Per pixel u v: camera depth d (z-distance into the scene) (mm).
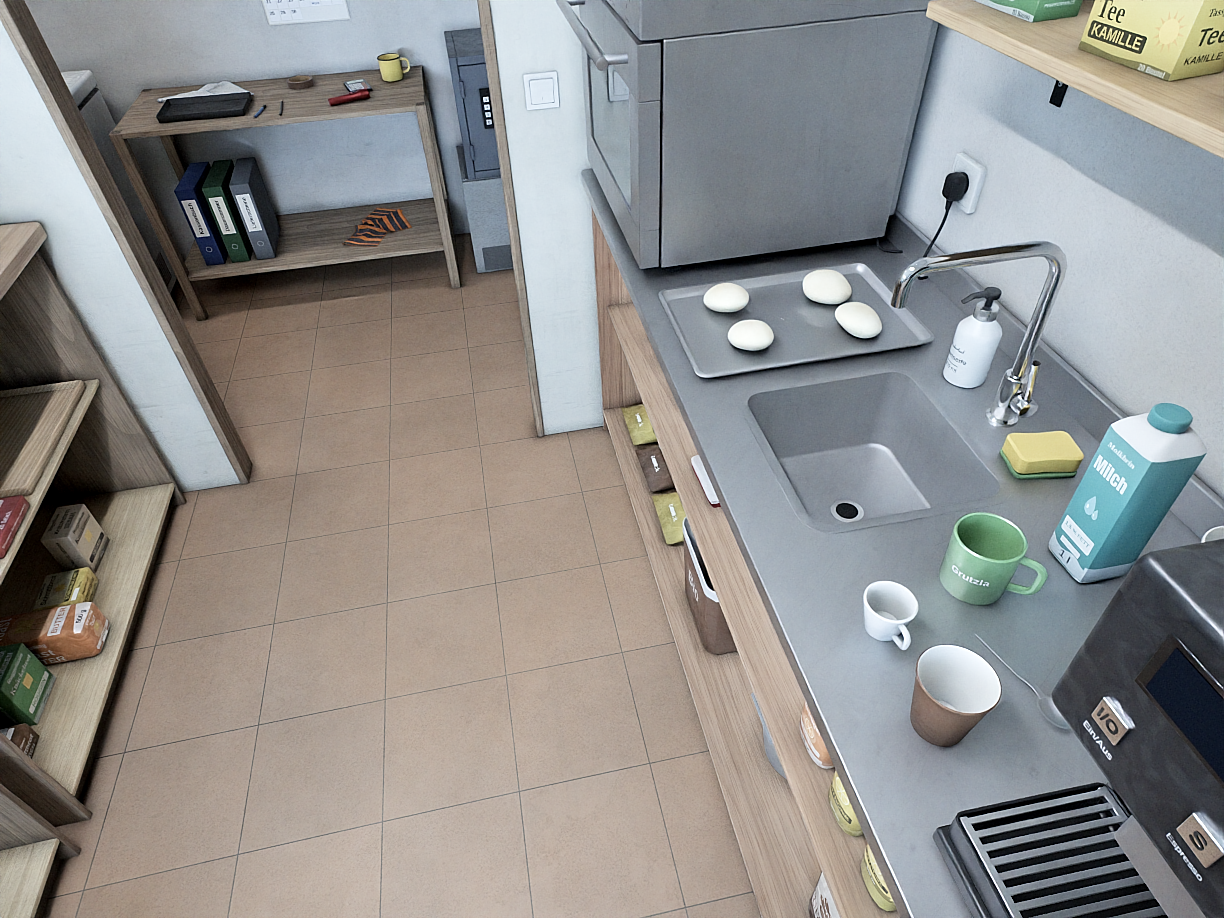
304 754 1826
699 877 1594
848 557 1043
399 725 1869
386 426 2710
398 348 3068
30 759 1576
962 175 1402
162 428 2332
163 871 1651
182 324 2204
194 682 1982
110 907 1606
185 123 2827
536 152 2007
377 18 3134
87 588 2052
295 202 3540
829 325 1452
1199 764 473
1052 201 1227
